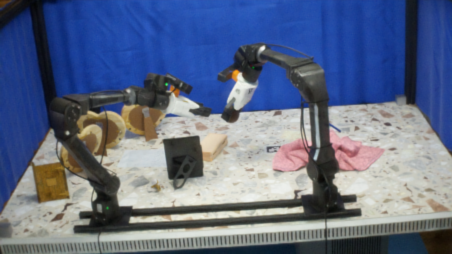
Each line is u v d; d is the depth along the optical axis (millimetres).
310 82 1894
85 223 2069
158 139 2641
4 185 2220
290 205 2075
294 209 2064
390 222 1952
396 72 2791
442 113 2395
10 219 2116
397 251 2677
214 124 2742
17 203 2217
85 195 2244
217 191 2210
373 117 2690
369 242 2540
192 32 2718
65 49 2743
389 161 2315
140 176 2351
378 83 2795
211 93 2817
